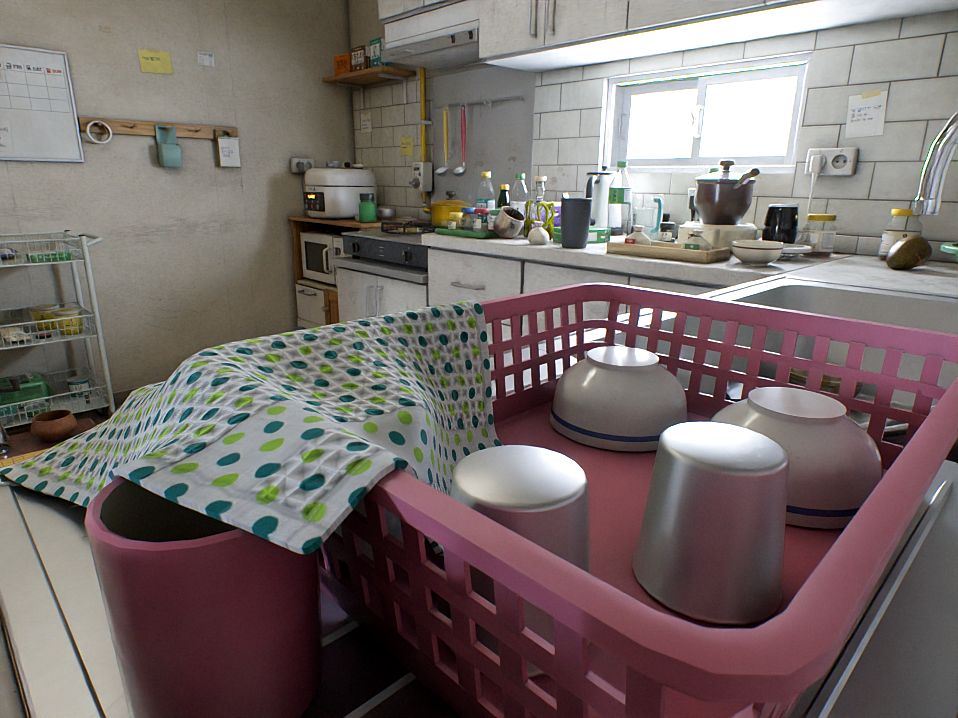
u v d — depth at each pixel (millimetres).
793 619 130
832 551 155
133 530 215
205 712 191
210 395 260
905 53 1518
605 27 1761
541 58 2073
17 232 2398
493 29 2068
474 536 160
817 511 335
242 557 181
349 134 3323
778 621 130
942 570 308
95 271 2614
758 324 462
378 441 278
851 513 336
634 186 2139
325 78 3081
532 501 222
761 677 117
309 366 327
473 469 246
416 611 214
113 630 191
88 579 293
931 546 328
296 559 199
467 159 2720
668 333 513
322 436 211
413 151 2984
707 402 493
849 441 344
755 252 1386
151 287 2784
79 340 2627
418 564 202
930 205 705
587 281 1669
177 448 222
